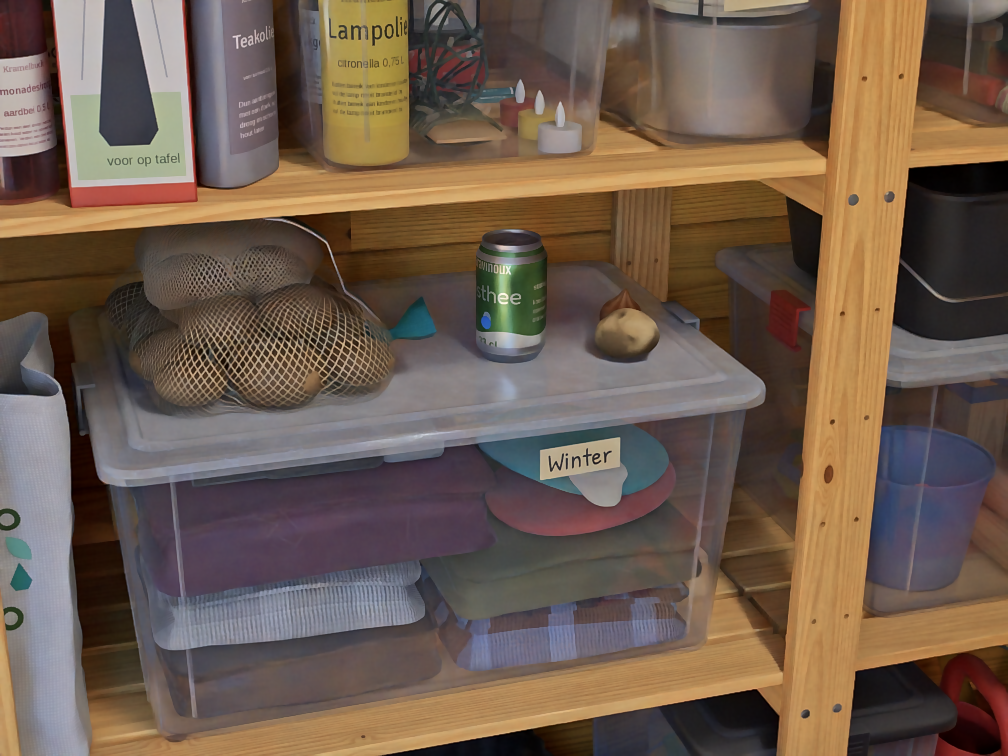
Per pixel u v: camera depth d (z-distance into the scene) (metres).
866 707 1.611
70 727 1.312
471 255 1.786
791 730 1.488
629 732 2.046
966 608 1.600
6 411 1.193
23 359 1.275
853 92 1.263
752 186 1.863
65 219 1.131
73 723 1.314
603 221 1.821
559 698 1.443
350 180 1.227
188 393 1.312
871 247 1.321
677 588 1.518
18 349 1.344
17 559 1.251
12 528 1.237
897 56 1.264
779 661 1.504
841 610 1.454
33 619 1.272
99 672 1.480
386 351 1.359
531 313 1.432
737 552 1.714
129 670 1.483
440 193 1.210
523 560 1.438
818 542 1.417
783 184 1.381
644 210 1.781
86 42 1.107
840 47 1.260
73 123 1.125
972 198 1.423
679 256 1.867
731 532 1.754
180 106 1.136
